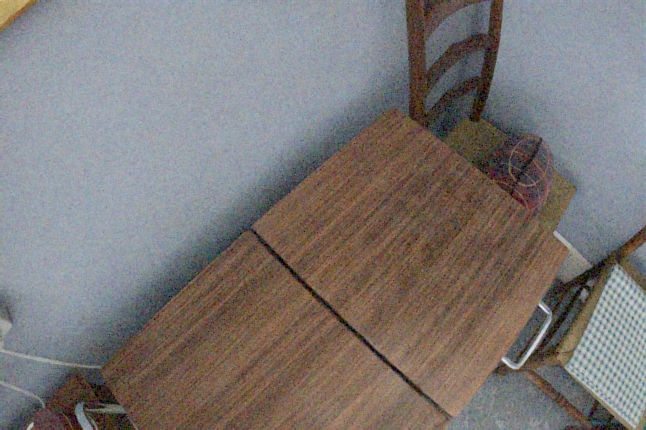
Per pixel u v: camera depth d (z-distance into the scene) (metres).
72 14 0.240
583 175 0.975
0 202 0.287
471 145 1.057
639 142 0.733
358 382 0.494
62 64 0.267
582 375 0.757
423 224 0.593
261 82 0.515
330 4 0.498
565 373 1.175
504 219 0.594
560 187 0.999
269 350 0.515
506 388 1.174
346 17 0.546
